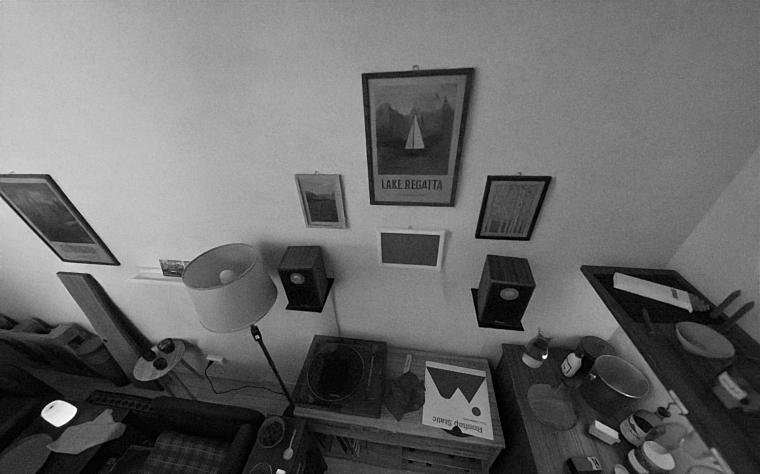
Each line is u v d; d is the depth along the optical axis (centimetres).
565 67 71.7
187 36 81.0
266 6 73.8
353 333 158.4
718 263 84.0
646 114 75.0
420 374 143.9
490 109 80.1
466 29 70.2
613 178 86.1
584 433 105.4
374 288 133.1
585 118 77.7
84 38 85.8
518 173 89.8
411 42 73.6
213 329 106.8
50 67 93.0
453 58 74.3
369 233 113.8
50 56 90.8
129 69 89.3
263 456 117.8
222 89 88.5
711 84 69.2
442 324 141.2
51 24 84.9
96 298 169.9
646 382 101.9
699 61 67.0
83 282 164.2
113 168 114.4
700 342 73.2
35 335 193.9
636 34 65.9
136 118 99.3
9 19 85.9
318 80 82.6
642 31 65.4
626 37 66.5
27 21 85.5
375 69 78.6
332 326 157.5
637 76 70.5
